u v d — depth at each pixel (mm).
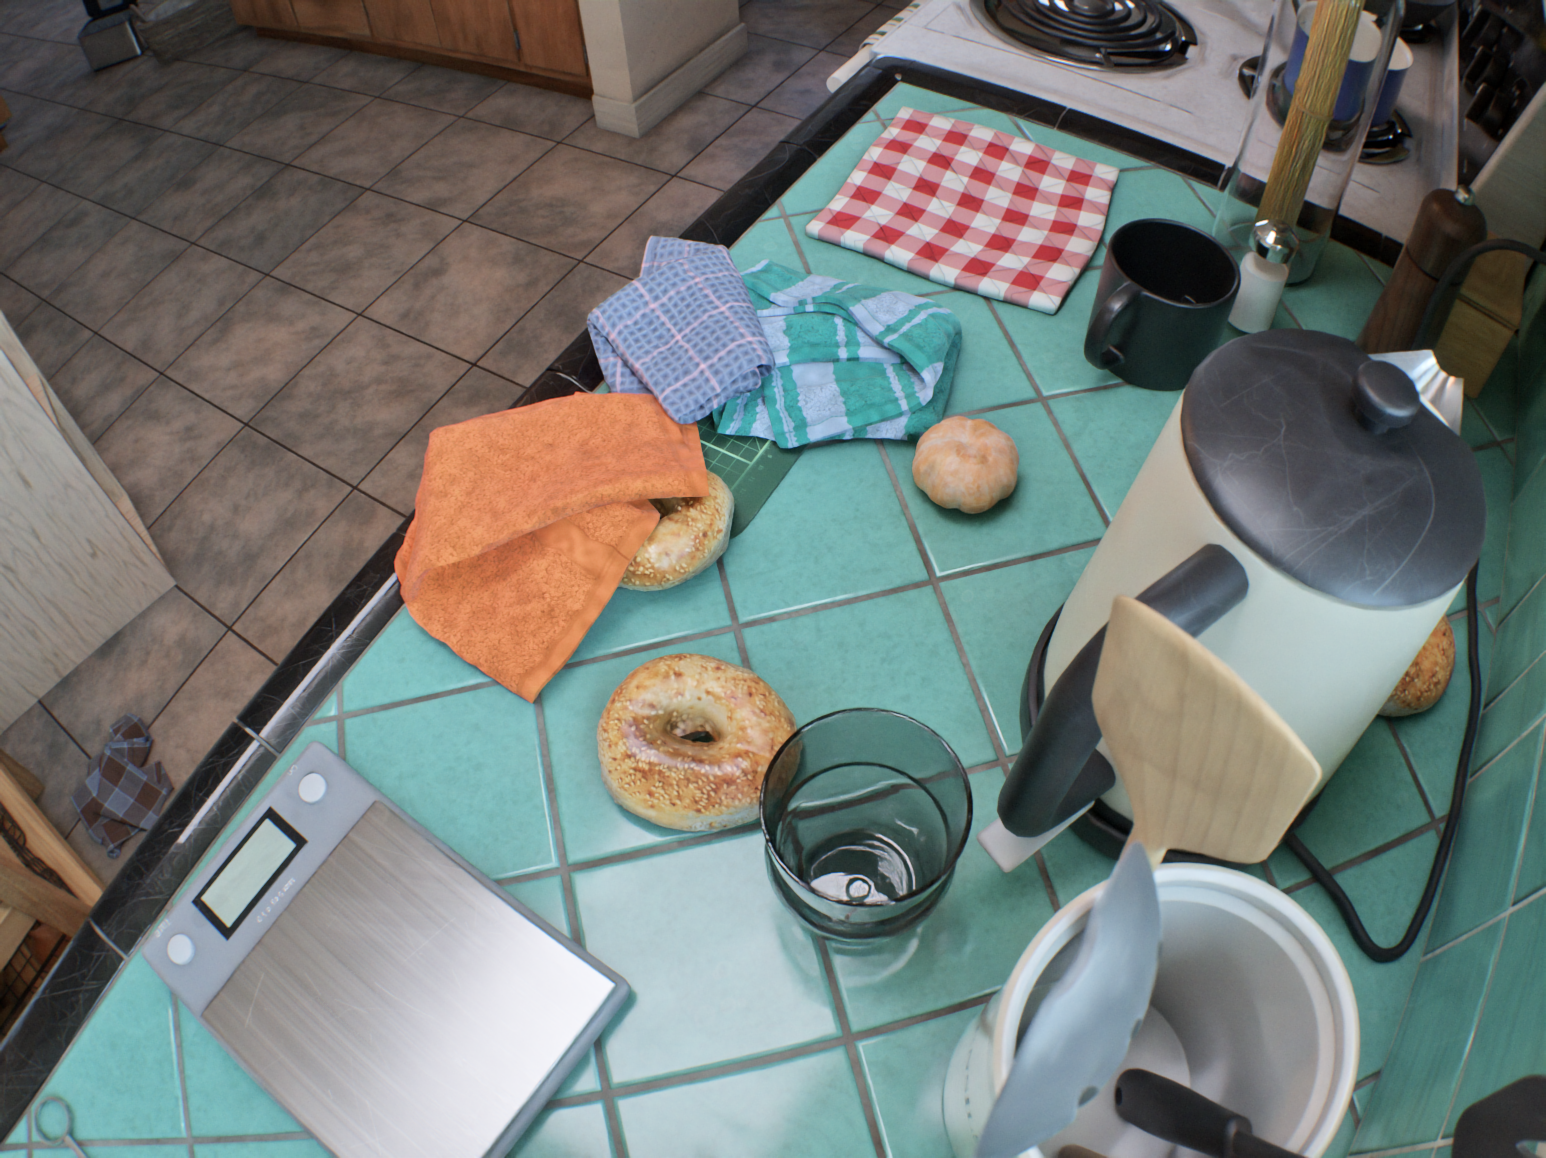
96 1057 421
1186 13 950
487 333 2002
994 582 564
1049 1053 137
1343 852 467
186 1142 402
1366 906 450
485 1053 413
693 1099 422
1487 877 395
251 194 2368
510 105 2490
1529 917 332
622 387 625
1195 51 900
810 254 718
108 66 3009
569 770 512
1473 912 392
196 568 1716
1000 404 636
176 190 2426
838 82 1032
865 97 828
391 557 580
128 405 1965
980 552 575
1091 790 422
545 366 1943
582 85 2448
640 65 2244
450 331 2012
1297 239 602
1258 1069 334
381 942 441
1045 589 560
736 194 751
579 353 663
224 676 1592
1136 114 826
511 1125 400
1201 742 207
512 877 483
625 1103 421
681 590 568
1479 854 417
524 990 429
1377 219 751
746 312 614
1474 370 616
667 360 608
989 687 529
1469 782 474
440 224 2215
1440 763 489
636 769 478
